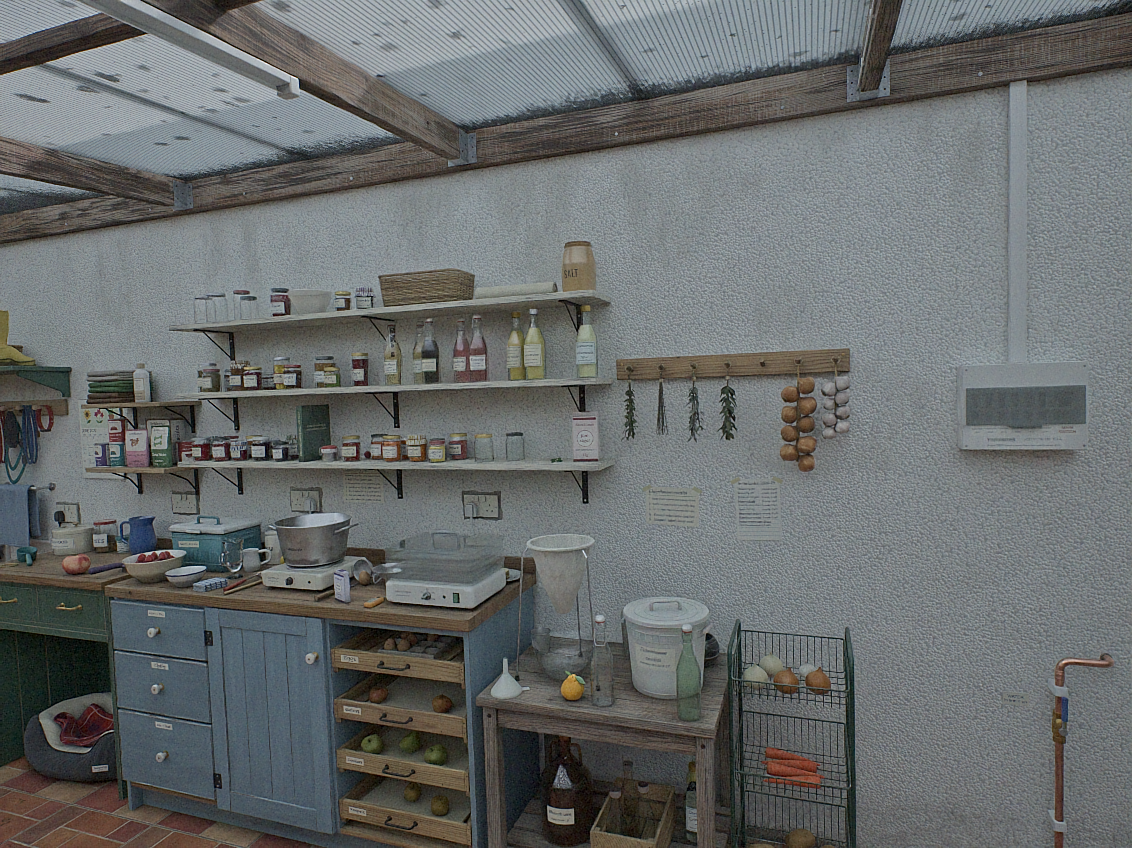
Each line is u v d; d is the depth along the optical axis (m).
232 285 3.014
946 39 1.968
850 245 2.164
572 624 2.565
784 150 2.213
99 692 3.271
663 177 2.349
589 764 2.577
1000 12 1.821
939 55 2.009
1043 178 1.981
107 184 2.671
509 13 1.678
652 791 2.264
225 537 2.744
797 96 2.146
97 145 2.480
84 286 3.323
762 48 1.964
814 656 2.223
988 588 2.093
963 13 1.815
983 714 2.119
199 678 2.474
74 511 3.427
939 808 2.177
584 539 2.257
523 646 2.502
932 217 2.082
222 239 3.017
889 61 2.053
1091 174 1.942
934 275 2.090
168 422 3.069
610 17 1.728
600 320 2.456
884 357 2.151
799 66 2.106
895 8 1.508
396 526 2.802
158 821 2.594
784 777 2.047
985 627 2.102
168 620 2.508
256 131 2.425
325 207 2.824
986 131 2.021
